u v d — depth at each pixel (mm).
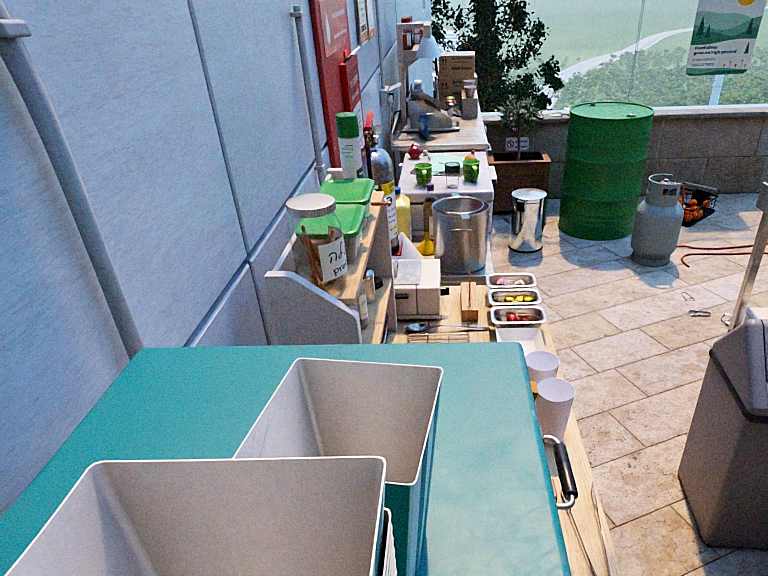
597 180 4118
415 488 264
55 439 588
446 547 379
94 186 659
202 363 567
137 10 761
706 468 2034
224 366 562
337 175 1563
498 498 413
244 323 1118
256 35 1227
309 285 1037
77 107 633
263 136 1259
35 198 567
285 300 1044
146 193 771
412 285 1824
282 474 180
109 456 461
